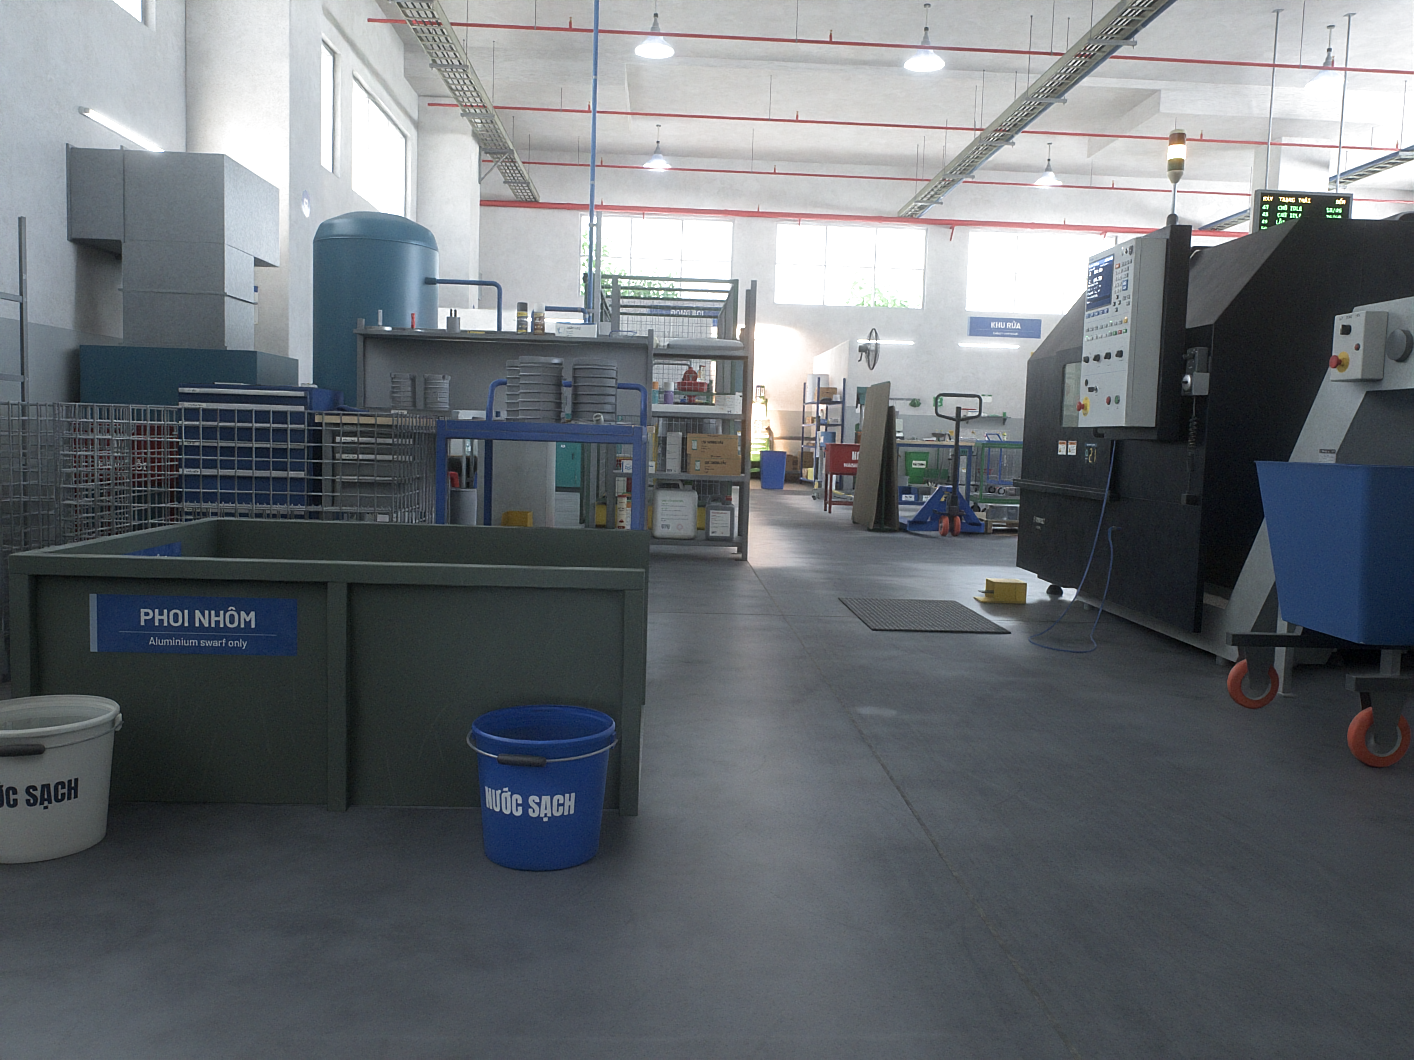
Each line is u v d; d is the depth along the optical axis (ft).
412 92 52.248
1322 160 55.650
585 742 6.522
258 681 7.460
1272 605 12.553
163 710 7.447
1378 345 10.517
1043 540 18.688
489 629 7.503
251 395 19.452
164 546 9.203
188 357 22.676
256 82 27.923
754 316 22.961
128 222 22.651
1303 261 13.049
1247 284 13.041
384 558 10.390
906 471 70.894
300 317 29.308
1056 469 17.855
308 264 29.836
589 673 7.560
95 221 22.619
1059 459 17.732
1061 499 17.900
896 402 71.137
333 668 7.378
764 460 56.402
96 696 7.101
